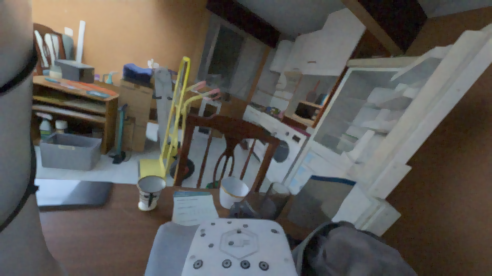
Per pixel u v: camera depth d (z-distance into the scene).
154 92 1.729
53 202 0.279
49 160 1.154
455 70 0.643
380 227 0.800
